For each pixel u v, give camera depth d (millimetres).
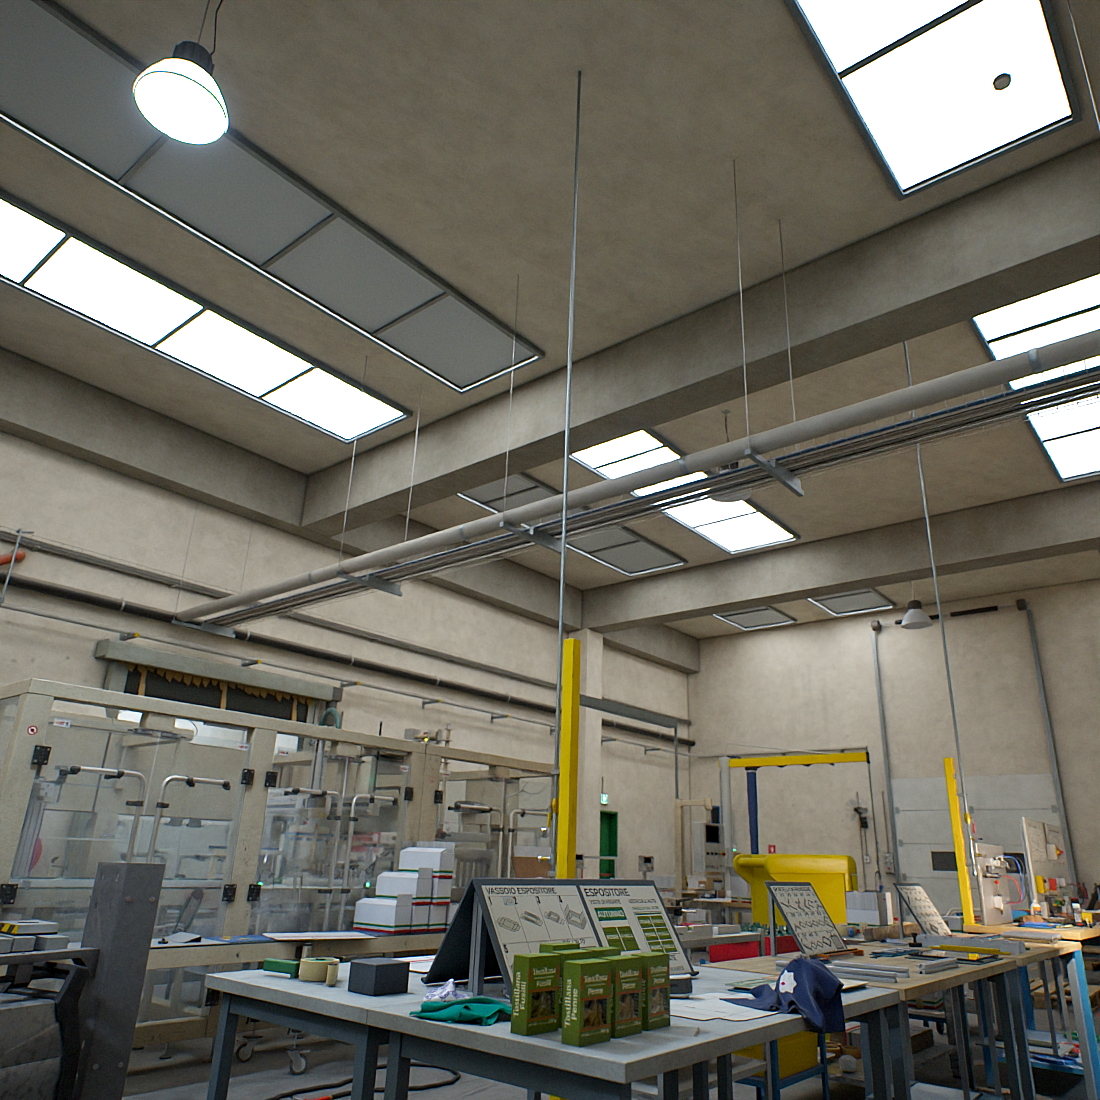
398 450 10091
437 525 12856
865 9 4928
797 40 5135
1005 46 5118
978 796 14219
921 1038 5114
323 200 6453
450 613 13323
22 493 8787
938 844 14395
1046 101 5470
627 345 8098
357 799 6010
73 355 8719
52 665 8685
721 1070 2975
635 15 5018
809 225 6606
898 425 5011
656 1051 1637
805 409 9249
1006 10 4905
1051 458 10059
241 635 10246
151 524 9804
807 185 6220
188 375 9013
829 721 16322
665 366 7697
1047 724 13863
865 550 12356
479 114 5724
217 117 4591
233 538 10599
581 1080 1630
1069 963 4815
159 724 5100
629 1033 1778
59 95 5683
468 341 8232
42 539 8700
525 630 14669
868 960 3457
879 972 2810
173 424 9926
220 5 4970
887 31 5052
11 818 4393
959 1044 3299
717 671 18228
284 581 8340
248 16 5107
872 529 12382
